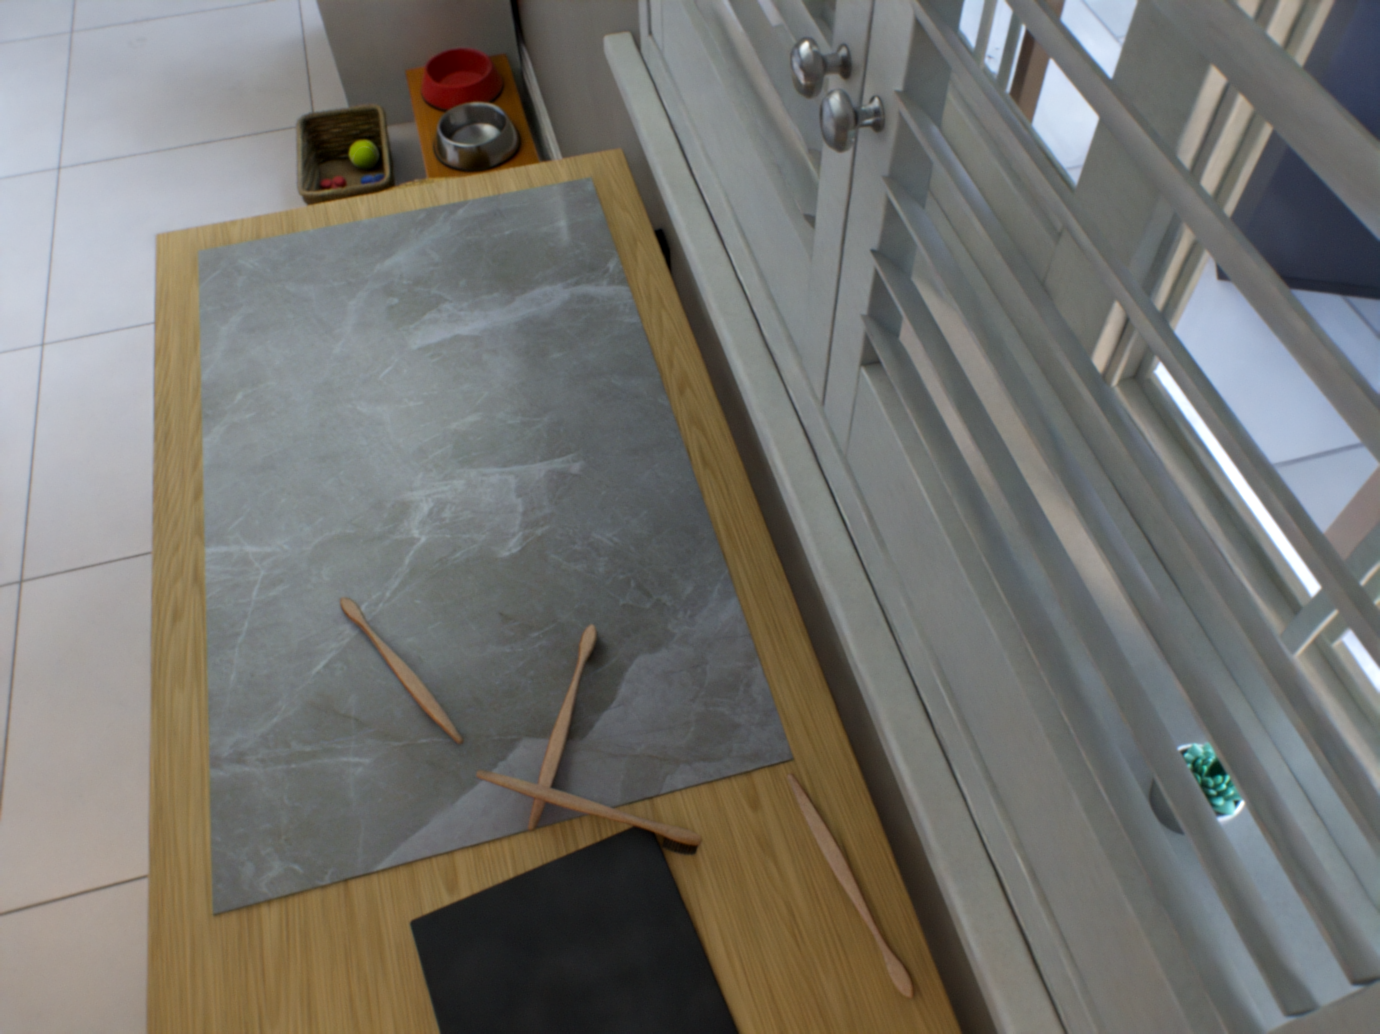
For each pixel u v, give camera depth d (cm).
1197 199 36.4
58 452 211.2
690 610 100.4
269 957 83.9
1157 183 40.2
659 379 116.8
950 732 73.9
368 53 252.6
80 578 194.5
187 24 296.0
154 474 111.0
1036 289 50.5
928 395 71.8
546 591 101.9
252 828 89.4
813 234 84.1
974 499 64.8
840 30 65.4
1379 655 33.1
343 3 242.1
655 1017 80.2
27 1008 153.6
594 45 156.7
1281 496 36.1
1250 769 42.9
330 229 131.5
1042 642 58.5
